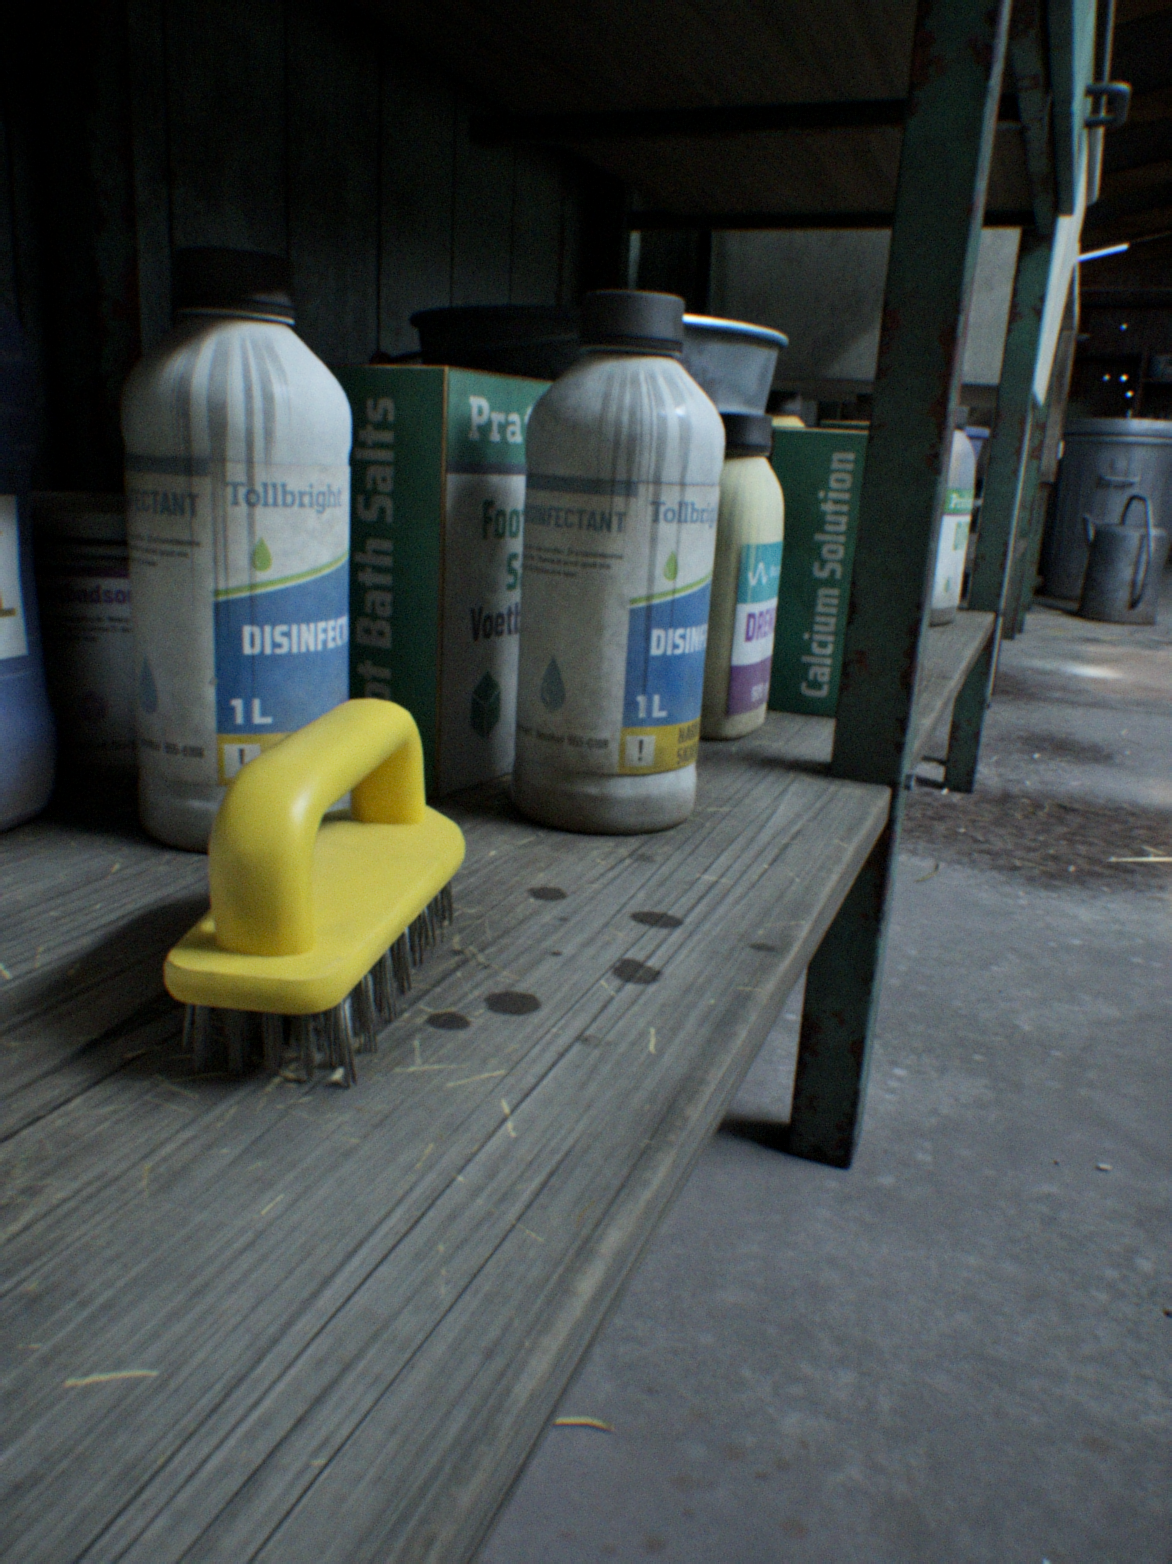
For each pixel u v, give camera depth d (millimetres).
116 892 442
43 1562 181
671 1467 499
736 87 982
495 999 374
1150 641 3233
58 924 411
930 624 1333
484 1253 256
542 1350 230
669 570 512
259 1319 233
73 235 766
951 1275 629
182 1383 217
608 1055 344
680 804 553
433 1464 203
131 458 458
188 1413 210
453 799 583
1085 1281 631
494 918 439
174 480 448
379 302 1166
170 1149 287
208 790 479
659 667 523
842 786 648
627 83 989
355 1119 304
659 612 515
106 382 787
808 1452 511
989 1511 487
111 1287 240
